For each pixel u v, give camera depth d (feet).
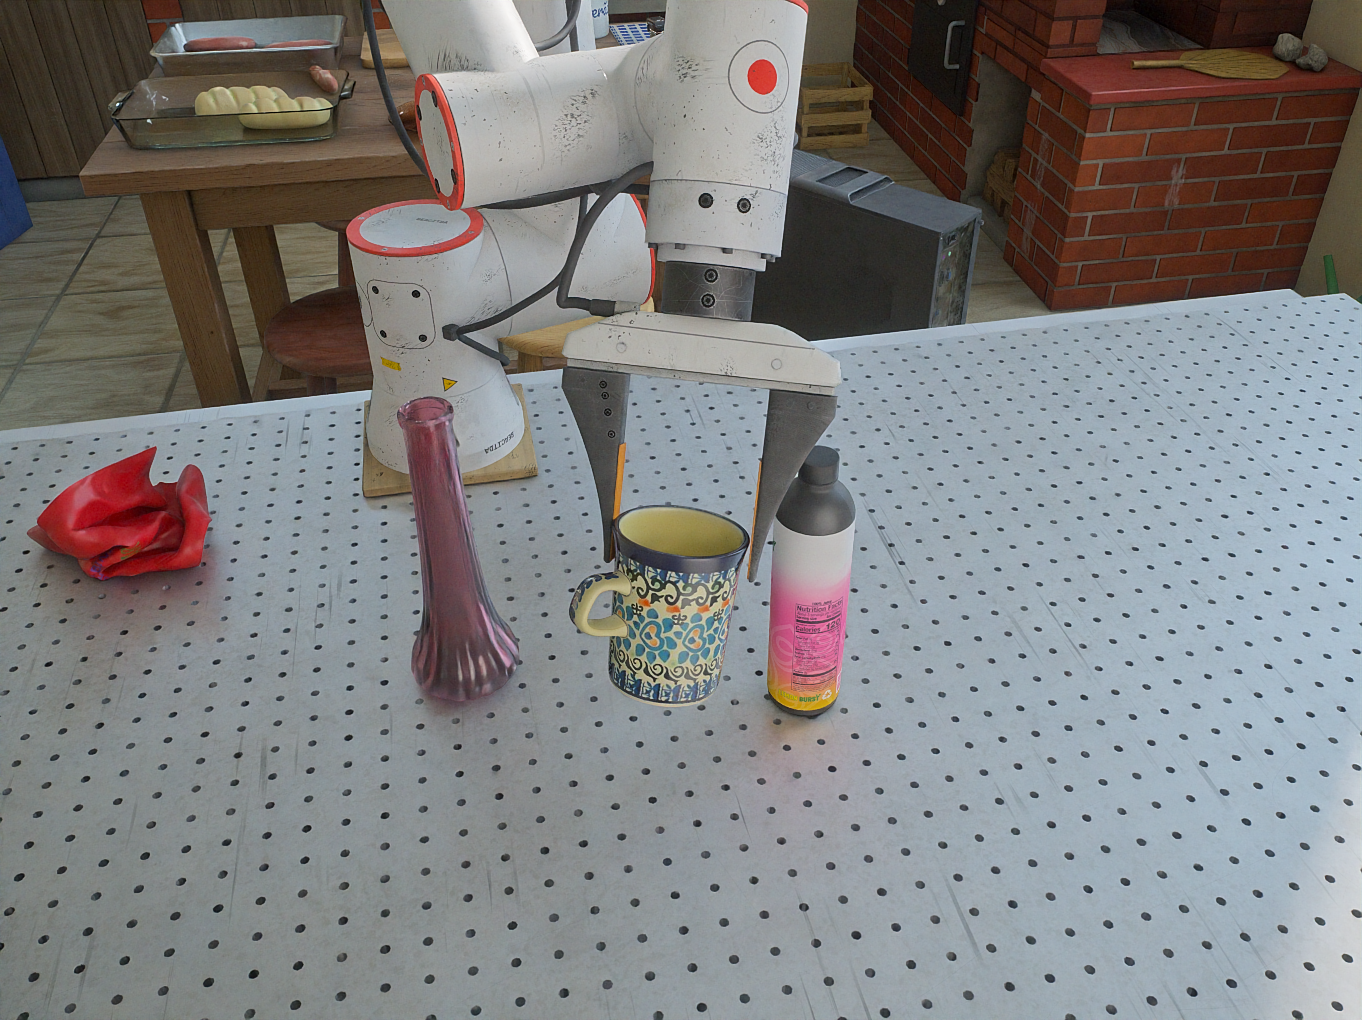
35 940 2.280
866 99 12.700
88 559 3.107
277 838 2.473
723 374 2.198
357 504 3.440
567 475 3.554
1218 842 2.447
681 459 3.619
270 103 5.951
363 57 6.960
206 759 2.651
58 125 11.398
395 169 5.826
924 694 2.799
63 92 11.233
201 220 6.022
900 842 2.453
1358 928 2.281
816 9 13.886
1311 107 9.043
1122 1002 2.160
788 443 2.204
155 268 10.570
